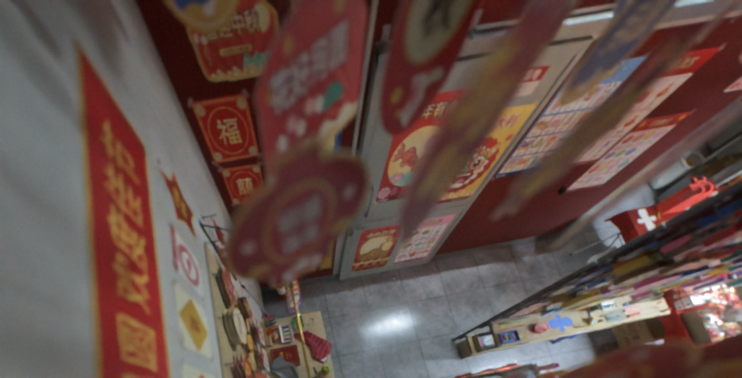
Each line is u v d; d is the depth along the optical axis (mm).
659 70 328
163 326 760
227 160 1708
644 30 608
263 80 476
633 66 1641
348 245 2774
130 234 687
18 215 401
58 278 449
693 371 331
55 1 582
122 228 657
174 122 1245
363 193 477
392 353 3304
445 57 586
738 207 1129
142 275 704
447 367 3267
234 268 453
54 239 456
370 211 2361
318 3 458
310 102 584
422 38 529
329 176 393
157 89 1107
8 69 434
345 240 2733
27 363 371
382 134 1700
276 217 404
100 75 701
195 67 1251
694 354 360
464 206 2534
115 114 732
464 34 560
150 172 883
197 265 1157
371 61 1361
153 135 969
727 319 2537
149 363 656
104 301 543
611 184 2743
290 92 532
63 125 531
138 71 950
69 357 439
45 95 500
